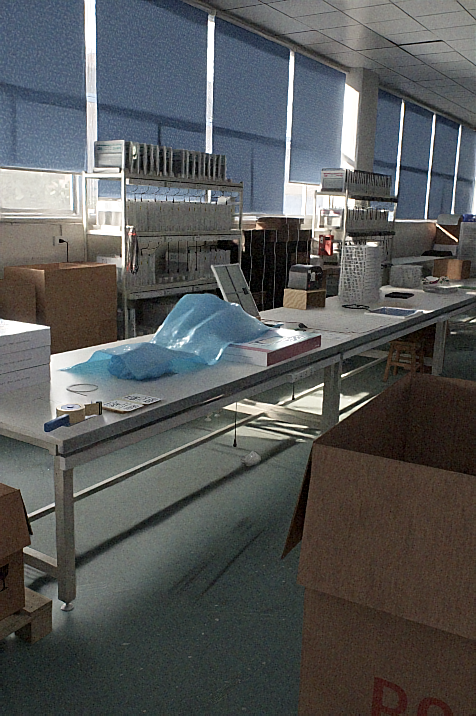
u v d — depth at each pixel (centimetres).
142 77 653.1
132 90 644.2
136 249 587.8
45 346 310.9
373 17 753.2
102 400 286.3
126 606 262.4
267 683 221.9
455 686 137.9
